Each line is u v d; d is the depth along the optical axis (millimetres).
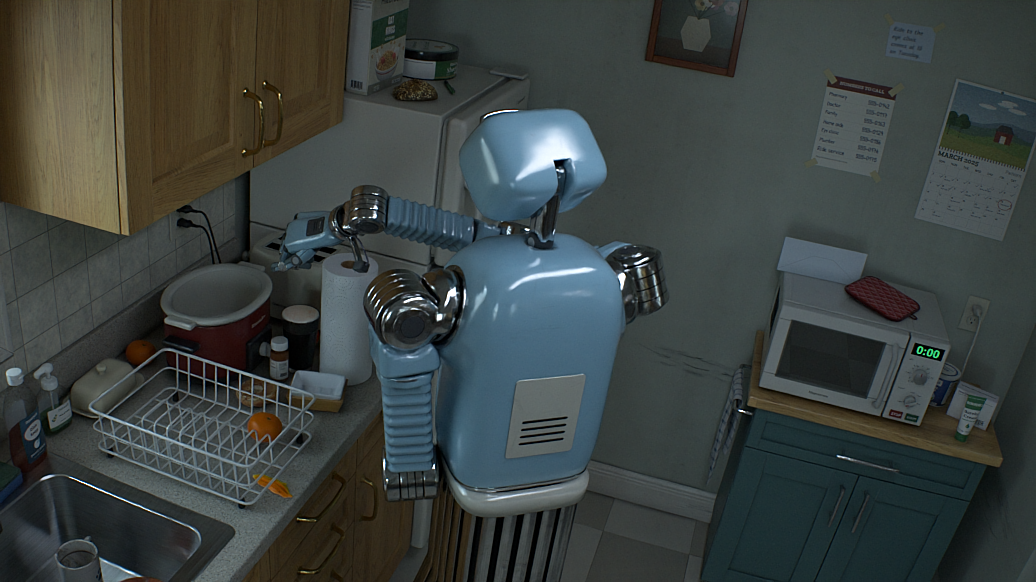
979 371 2594
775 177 2574
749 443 2461
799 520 2518
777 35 2413
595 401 1321
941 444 2269
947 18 2243
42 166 1483
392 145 2189
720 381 2889
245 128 1763
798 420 2386
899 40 2307
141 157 1459
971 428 2270
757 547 2600
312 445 1815
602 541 2965
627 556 2909
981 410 2340
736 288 2748
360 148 2220
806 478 2448
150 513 1571
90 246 1840
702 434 2987
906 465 2344
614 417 3068
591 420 1336
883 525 2438
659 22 2497
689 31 2480
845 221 2557
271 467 1733
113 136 1406
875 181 2480
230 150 1730
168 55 1459
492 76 2547
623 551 2929
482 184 1206
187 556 1579
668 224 2736
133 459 1690
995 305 2501
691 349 2877
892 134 2415
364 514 2185
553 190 1201
